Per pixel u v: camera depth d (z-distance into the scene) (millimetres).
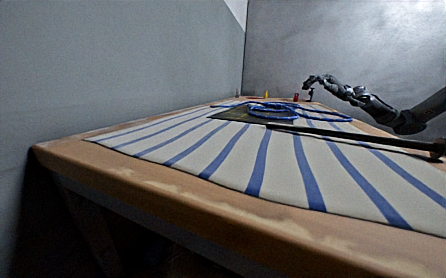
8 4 147
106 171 124
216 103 591
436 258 64
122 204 140
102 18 222
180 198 96
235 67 875
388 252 66
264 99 798
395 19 698
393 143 166
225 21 638
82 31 203
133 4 261
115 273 291
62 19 183
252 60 995
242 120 296
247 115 347
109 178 121
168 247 385
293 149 170
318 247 68
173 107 407
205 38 507
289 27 860
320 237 72
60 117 196
